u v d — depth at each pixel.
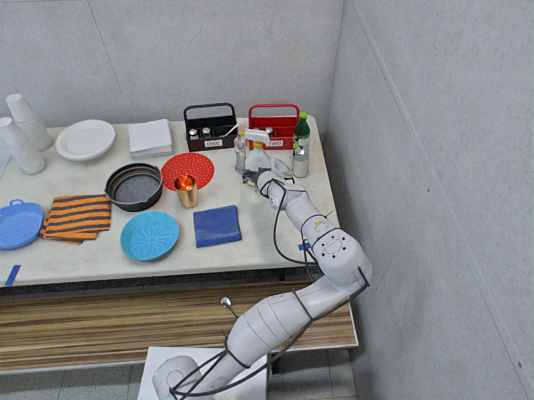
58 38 1.540
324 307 0.767
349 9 1.438
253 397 1.027
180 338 1.420
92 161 1.574
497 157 0.626
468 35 0.686
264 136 1.279
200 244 1.309
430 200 0.872
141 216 1.358
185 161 1.570
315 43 1.639
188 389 0.737
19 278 1.246
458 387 0.797
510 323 0.618
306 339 1.416
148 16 1.498
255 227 1.366
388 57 1.075
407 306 1.047
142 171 1.504
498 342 0.653
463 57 0.706
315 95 1.851
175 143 1.639
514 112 0.579
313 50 1.664
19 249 1.313
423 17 0.853
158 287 2.024
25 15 1.461
